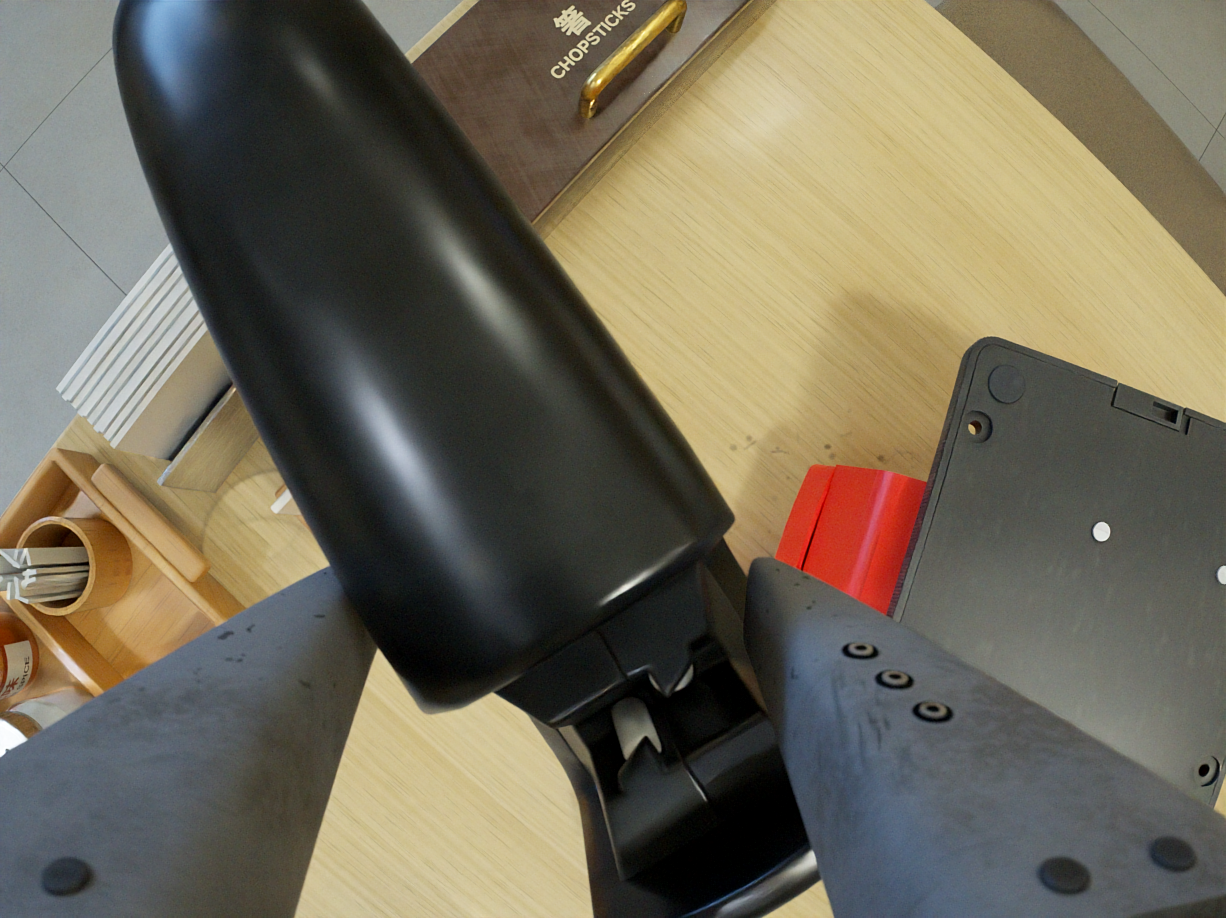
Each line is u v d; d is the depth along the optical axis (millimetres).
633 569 114
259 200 114
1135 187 800
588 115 394
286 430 117
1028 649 328
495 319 115
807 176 469
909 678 104
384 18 1195
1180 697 319
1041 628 329
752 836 129
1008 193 480
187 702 94
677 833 136
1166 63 1320
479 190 120
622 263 455
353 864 416
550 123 395
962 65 485
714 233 461
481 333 114
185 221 119
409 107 120
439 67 393
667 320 455
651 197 459
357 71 119
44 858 65
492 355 114
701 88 468
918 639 115
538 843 426
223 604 398
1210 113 1321
